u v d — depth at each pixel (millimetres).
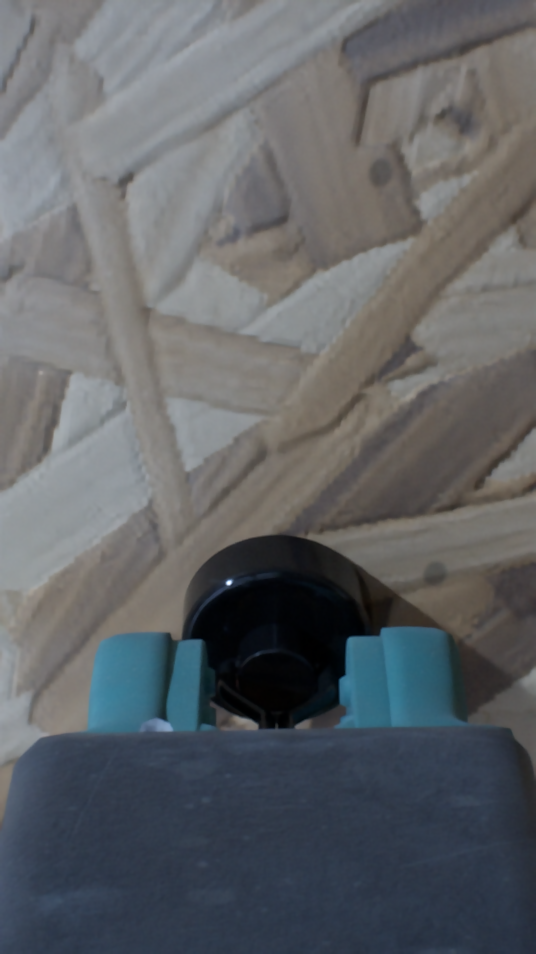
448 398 248
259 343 245
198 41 228
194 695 229
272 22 227
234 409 249
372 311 243
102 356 246
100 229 239
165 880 135
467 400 248
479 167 234
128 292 242
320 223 238
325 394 248
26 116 232
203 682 235
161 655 236
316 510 256
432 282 241
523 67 229
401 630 240
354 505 256
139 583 261
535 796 146
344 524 257
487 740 150
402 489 254
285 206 237
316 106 231
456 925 130
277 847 138
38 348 246
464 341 245
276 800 143
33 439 252
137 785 145
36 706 271
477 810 142
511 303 242
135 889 135
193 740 151
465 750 149
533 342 245
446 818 141
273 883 135
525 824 141
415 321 244
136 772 147
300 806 143
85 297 243
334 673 253
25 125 233
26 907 133
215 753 149
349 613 254
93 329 245
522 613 263
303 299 242
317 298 242
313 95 231
